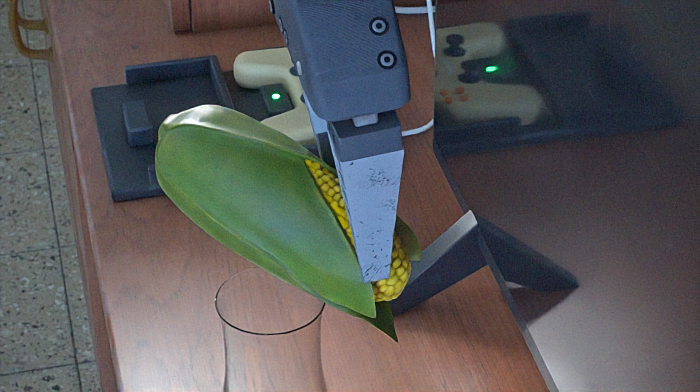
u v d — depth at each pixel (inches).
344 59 28.06
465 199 52.02
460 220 51.60
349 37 28.16
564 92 41.13
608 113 38.23
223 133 32.31
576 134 40.67
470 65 49.30
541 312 45.63
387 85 28.18
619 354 39.76
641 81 35.92
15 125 102.40
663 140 35.15
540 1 41.99
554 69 41.64
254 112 60.97
